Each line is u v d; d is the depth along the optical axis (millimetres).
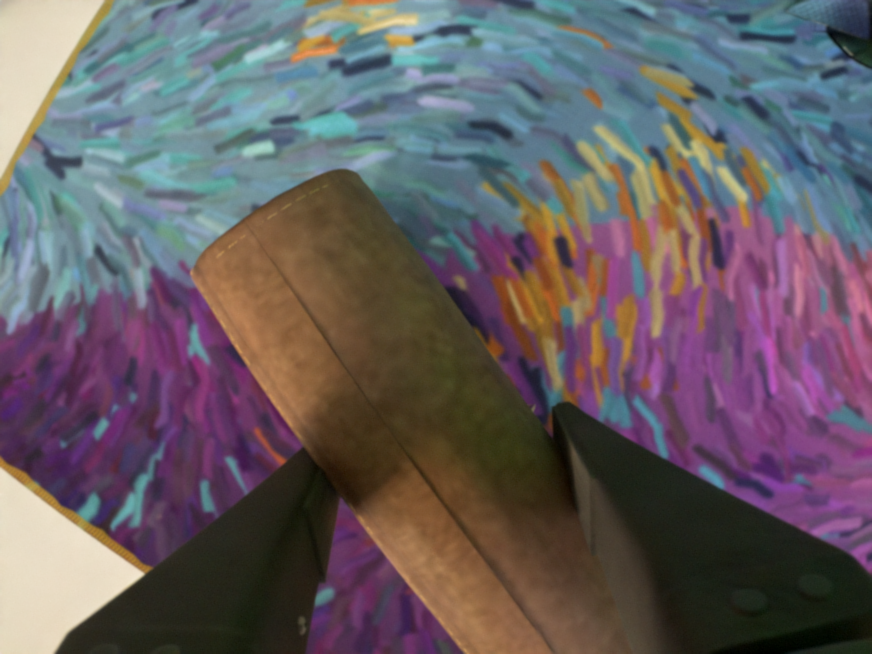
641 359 226
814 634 65
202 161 229
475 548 123
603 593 126
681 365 225
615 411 226
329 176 130
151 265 230
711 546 83
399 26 227
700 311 225
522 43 226
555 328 226
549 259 226
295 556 104
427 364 126
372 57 227
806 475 224
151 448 231
